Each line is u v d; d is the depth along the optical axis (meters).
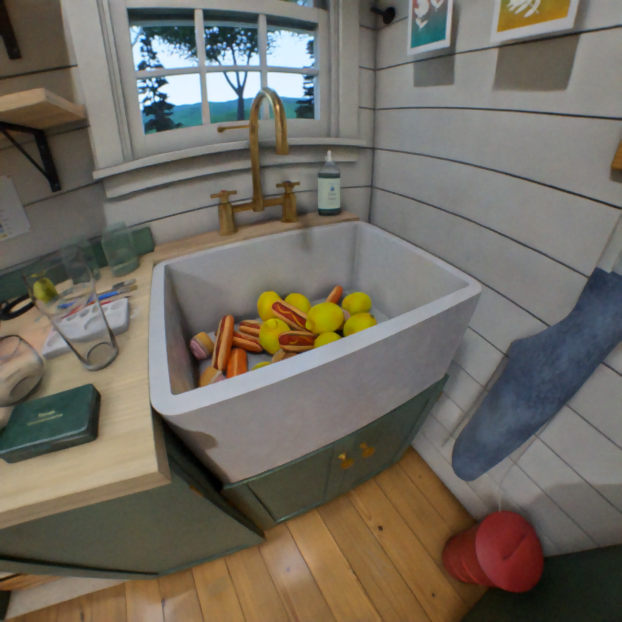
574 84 0.250
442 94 0.484
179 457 0.281
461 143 0.504
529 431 0.403
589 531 0.349
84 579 0.473
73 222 0.495
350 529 0.769
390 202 0.813
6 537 0.177
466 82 0.417
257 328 0.686
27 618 0.386
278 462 0.425
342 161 0.757
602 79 0.215
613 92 0.211
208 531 0.424
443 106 0.499
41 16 0.247
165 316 0.411
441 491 0.852
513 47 0.300
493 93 0.379
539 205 0.393
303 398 0.339
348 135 0.711
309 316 0.624
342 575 0.627
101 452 0.199
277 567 0.653
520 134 0.371
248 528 0.500
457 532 0.700
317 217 0.768
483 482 0.676
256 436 0.342
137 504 0.260
